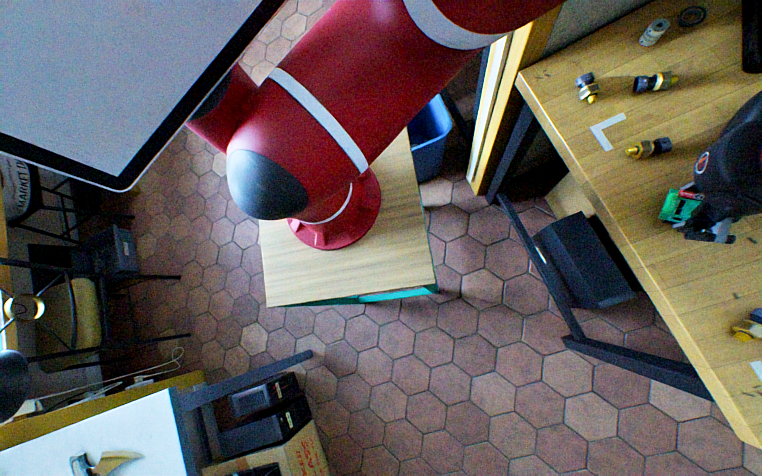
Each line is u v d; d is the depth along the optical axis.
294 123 0.275
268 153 0.288
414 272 0.593
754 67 0.487
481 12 0.177
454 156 1.414
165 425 0.690
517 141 0.810
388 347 1.405
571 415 1.158
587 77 0.551
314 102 0.271
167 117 0.280
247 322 1.661
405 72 0.268
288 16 1.826
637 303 1.135
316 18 1.758
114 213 2.105
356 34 0.260
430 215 1.419
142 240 1.988
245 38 0.273
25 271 1.830
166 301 1.862
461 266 1.346
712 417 1.036
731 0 0.518
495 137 0.872
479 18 0.182
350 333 1.470
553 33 0.553
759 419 0.448
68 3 0.190
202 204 1.863
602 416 1.128
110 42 0.216
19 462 0.830
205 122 0.301
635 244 0.520
